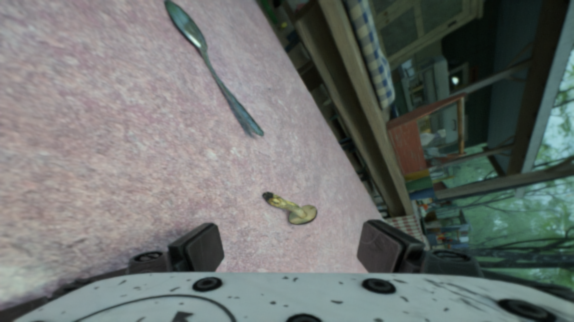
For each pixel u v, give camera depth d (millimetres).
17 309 54
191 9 177
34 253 82
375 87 788
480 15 1742
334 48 642
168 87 144
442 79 2198
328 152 382
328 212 326
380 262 84
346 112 818
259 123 224
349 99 771
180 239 81
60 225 89
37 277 82
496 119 5068
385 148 874
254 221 187
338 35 572
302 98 334
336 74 705
